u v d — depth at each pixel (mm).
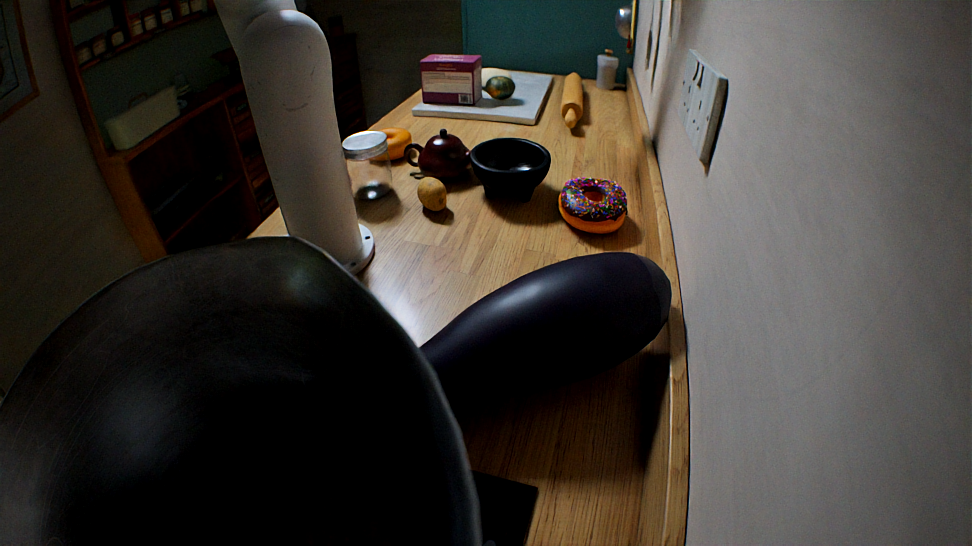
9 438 106
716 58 297
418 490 224
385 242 539
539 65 1173
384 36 2270
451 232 549
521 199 594
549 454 314
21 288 847
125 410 208
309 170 395
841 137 113
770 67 184
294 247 206
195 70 1560
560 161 700
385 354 180
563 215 547
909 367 62
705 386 253
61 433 152
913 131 63
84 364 177
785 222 170
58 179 973
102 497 173
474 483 295
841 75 106
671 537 199
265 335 245
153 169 1480
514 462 311
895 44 63
